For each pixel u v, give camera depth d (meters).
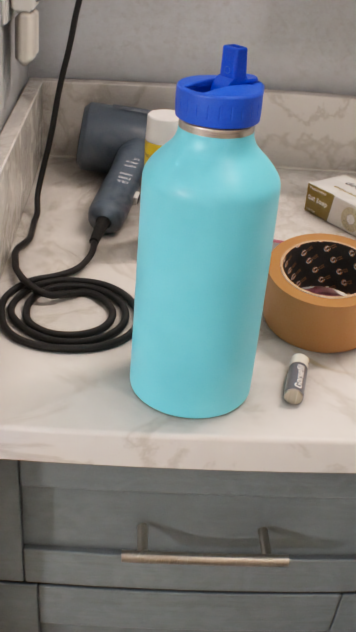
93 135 0.883
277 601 0.643
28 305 0.660
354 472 0.537
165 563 0.569
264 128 0.970
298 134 0.972
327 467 0.535
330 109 0.954
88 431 0.528
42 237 0.789
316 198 0.855
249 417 0.545
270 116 0.962
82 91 0.957
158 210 0.482
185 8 0.924
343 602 0.643
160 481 0.577
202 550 0.623
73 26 0.774
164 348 0.521
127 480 0.578
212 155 0.466
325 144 0.977
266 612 0.651
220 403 0.537
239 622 0.659
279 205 0.885
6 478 0.582
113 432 0.528
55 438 0.530
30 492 0.597
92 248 0.743
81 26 0.940
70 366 0.593
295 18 0.923
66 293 0.677
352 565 0.619
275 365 0.603
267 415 0.547
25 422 0.532
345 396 0.569
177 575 0.629
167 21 0.932
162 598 0.645
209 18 0.928
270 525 0.606
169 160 0.478
